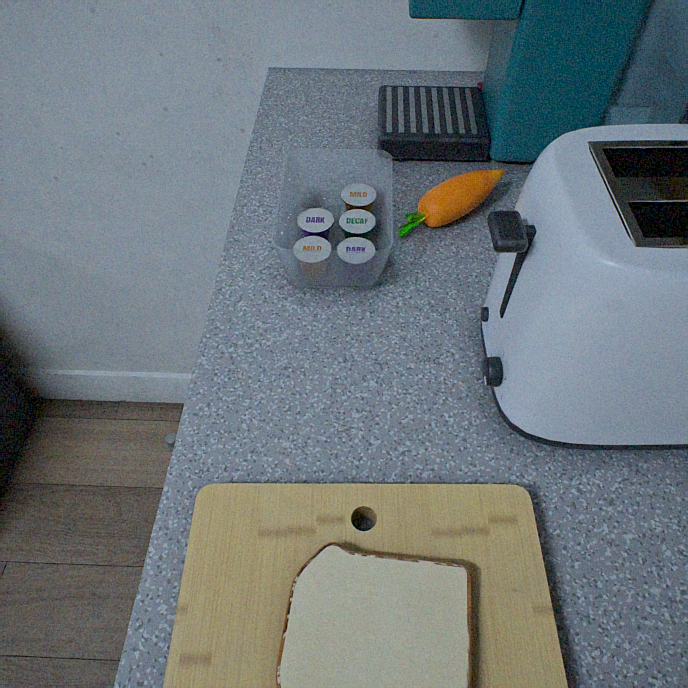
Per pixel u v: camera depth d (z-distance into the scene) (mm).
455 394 495
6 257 1167
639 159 397
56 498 1392
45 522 1356
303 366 513
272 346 527
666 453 461
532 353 401
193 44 819
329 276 581
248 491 420
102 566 1295
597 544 417
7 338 1381
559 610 390
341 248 560
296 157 703
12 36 820
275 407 487
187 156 965
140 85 870
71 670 1170
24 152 971
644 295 327
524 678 348
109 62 844
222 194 1024
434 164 695
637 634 381
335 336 534
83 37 818
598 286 334
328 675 338
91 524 1353
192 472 451
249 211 642
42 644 1199
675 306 329
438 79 816
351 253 556
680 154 394
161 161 974
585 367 378
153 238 1112
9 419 1408
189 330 1331
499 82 635
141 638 379
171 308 1272
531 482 446
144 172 993
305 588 367
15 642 1201
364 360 517
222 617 369
